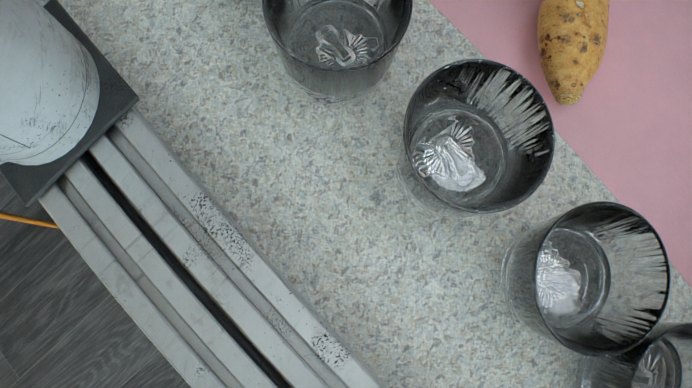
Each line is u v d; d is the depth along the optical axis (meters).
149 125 0.408
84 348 1.170
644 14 0.435
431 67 0.429
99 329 1.176
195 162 0.420
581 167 0.420
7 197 1.210
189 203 0.376
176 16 0.434
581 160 0.421
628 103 0.425
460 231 0.414
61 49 0.319
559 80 0.393
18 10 0.266
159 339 0.365
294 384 0.362
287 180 0.419
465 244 0.413
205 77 0.428
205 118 0.424
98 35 0.433
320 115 0.424
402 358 0.403
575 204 0.417
